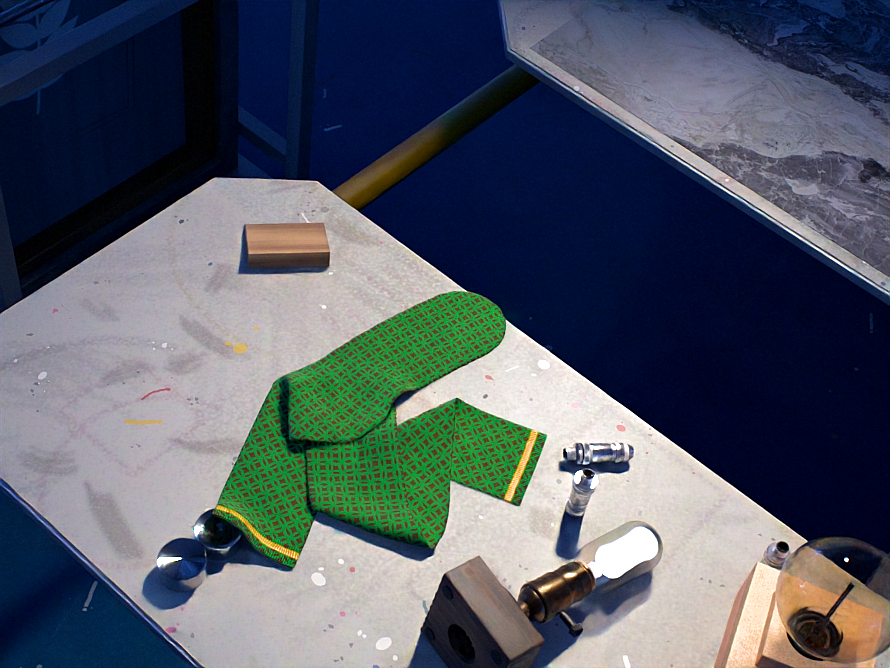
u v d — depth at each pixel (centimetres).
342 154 266.6
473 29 295.6
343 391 124.4
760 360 246.5
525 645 101.5
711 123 154.6
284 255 132.0
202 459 118.6
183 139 227.6
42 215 210.7
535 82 192.2
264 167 261.8
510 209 262.8
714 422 236.4
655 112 154.6
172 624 108.7
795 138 154.7
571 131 278.9
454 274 250.5
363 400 124.0
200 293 130.2
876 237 146.2
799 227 145.8
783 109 157.6
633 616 114.1
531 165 271.2
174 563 109.7
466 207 261.7
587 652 111.5
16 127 194.3
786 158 152.4
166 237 134.1
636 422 126.9
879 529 226.6
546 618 108.6
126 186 222.9
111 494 115.3
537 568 115.9
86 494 115.1
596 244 259.7
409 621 111.3
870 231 146.6
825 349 250.1
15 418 118.9
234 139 232.3
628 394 237.9
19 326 125.1
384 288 133.4
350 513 115.6
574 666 110.6
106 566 111.1
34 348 123.8
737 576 117.8
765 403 240.4
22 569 203.4
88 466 116.8
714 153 151.5
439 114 277.3
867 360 249.6
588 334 245.4
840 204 148.7
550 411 126.4
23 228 209.0
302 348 127.5
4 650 195.3
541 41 160.1
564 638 112.1
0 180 198.4
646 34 163.3
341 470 119.1
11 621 198.1
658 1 167.6
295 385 122.4
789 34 166.6
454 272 250.8
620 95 155.7
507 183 267.2
